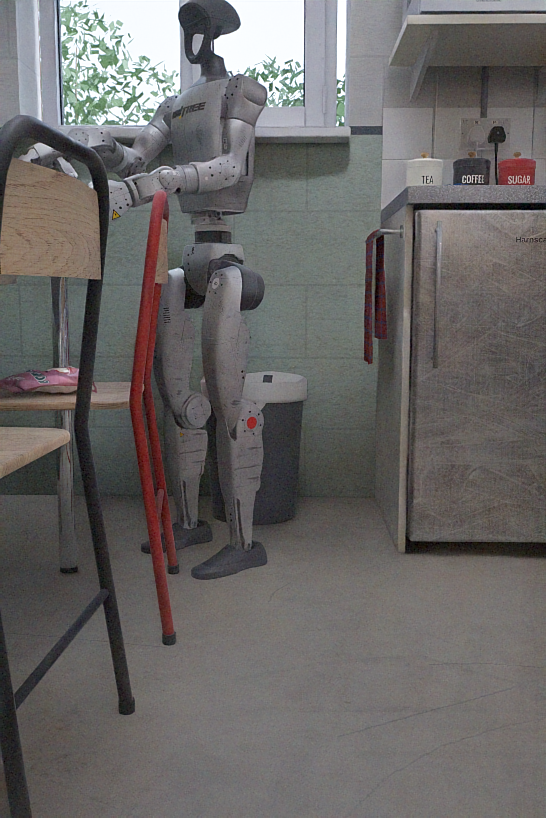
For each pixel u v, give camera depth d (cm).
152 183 167.7
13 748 87.7
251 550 195.0
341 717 126.9
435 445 199.2
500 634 157.8
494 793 107.7
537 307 194.0
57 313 183.3
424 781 110.3
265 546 212.3
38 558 202.5
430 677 140.1
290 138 240.8
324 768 113.3
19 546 212.0
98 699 132.4
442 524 202.0
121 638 126.3
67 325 184.8
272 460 229.0
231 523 193.3
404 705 130.6
